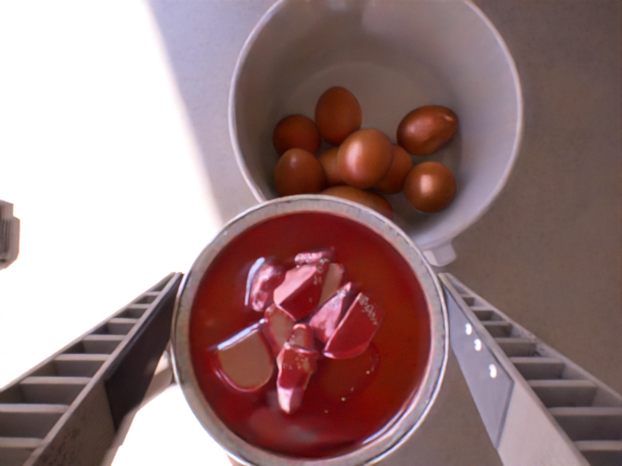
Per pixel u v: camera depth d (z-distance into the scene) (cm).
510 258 43.1
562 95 43.3
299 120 35.5
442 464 42.8
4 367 42.9
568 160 43.2
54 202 43.1
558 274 43.0
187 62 43.3
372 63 40.1
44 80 43.3
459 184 36.5
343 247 13.7
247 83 30.3
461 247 43.1
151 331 11.1
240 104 29.4
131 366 9.9
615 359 42.9
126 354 9.6
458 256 43.1
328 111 36.2
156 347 11.5
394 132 40.2
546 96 43.3
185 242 43.1
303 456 12.2
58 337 43.0
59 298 43.0
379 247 13.7
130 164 43.2
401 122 37.7
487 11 43.4
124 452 42.8
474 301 12.6
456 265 43.0
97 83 43.3
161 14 43.4
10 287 43.0
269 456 12.0
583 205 43.1
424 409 12.2
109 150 43.2
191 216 43.1
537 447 7.9
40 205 43.1
